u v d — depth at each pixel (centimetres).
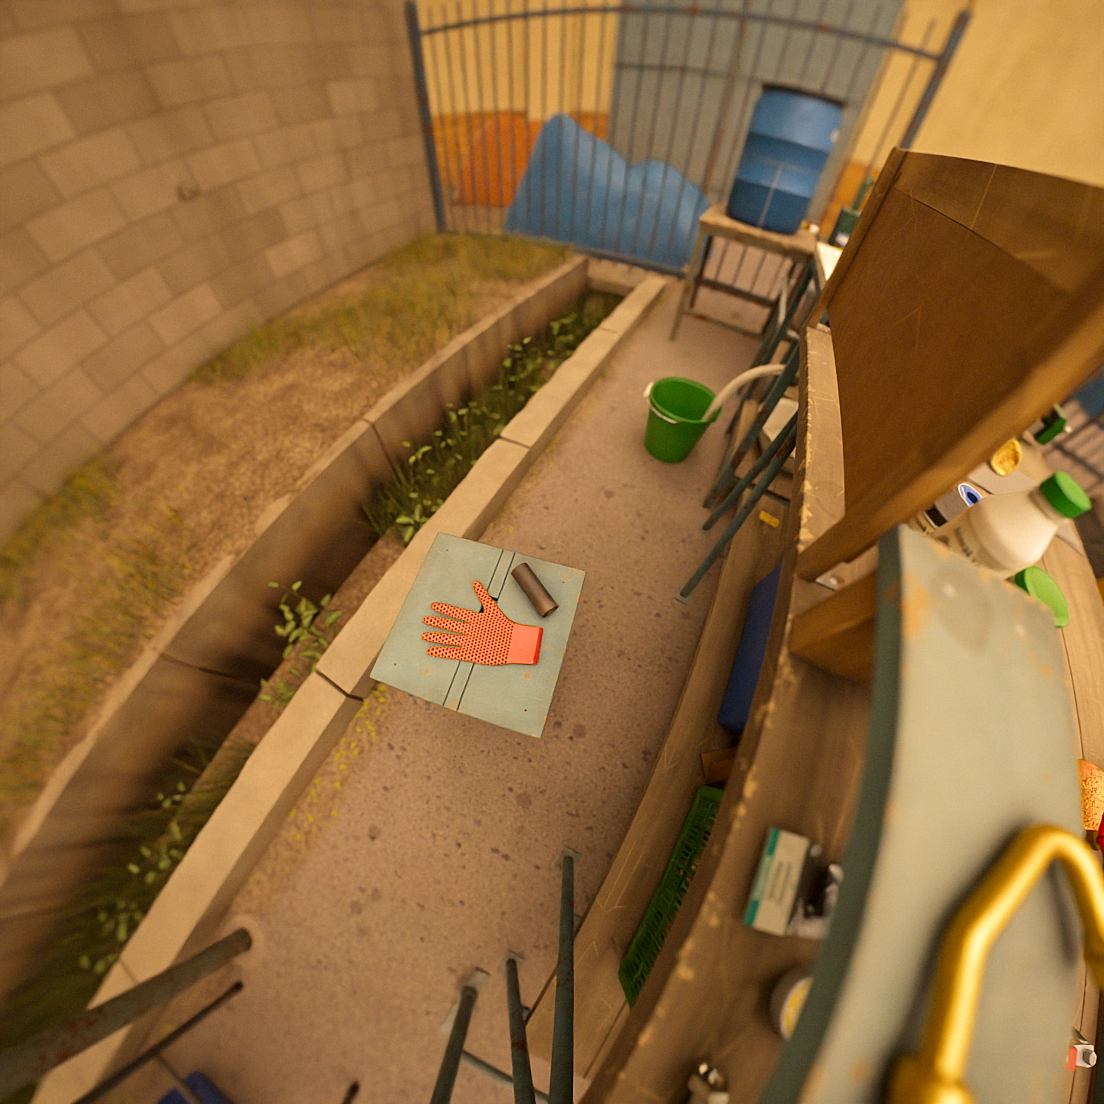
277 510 113.1
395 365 156.6
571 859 74.5
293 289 193.8
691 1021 14.9
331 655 92.2
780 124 97.6
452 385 170.9
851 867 11.5
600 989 44.0
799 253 127.1
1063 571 32.0
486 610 65.1
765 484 75.5
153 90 78.7
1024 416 12.6
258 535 107.8
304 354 167.9
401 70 160.0
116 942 67.4
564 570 69.8
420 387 151.1
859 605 21.6
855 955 8.6
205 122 102.8
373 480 150.3
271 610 123.8
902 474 21.0
